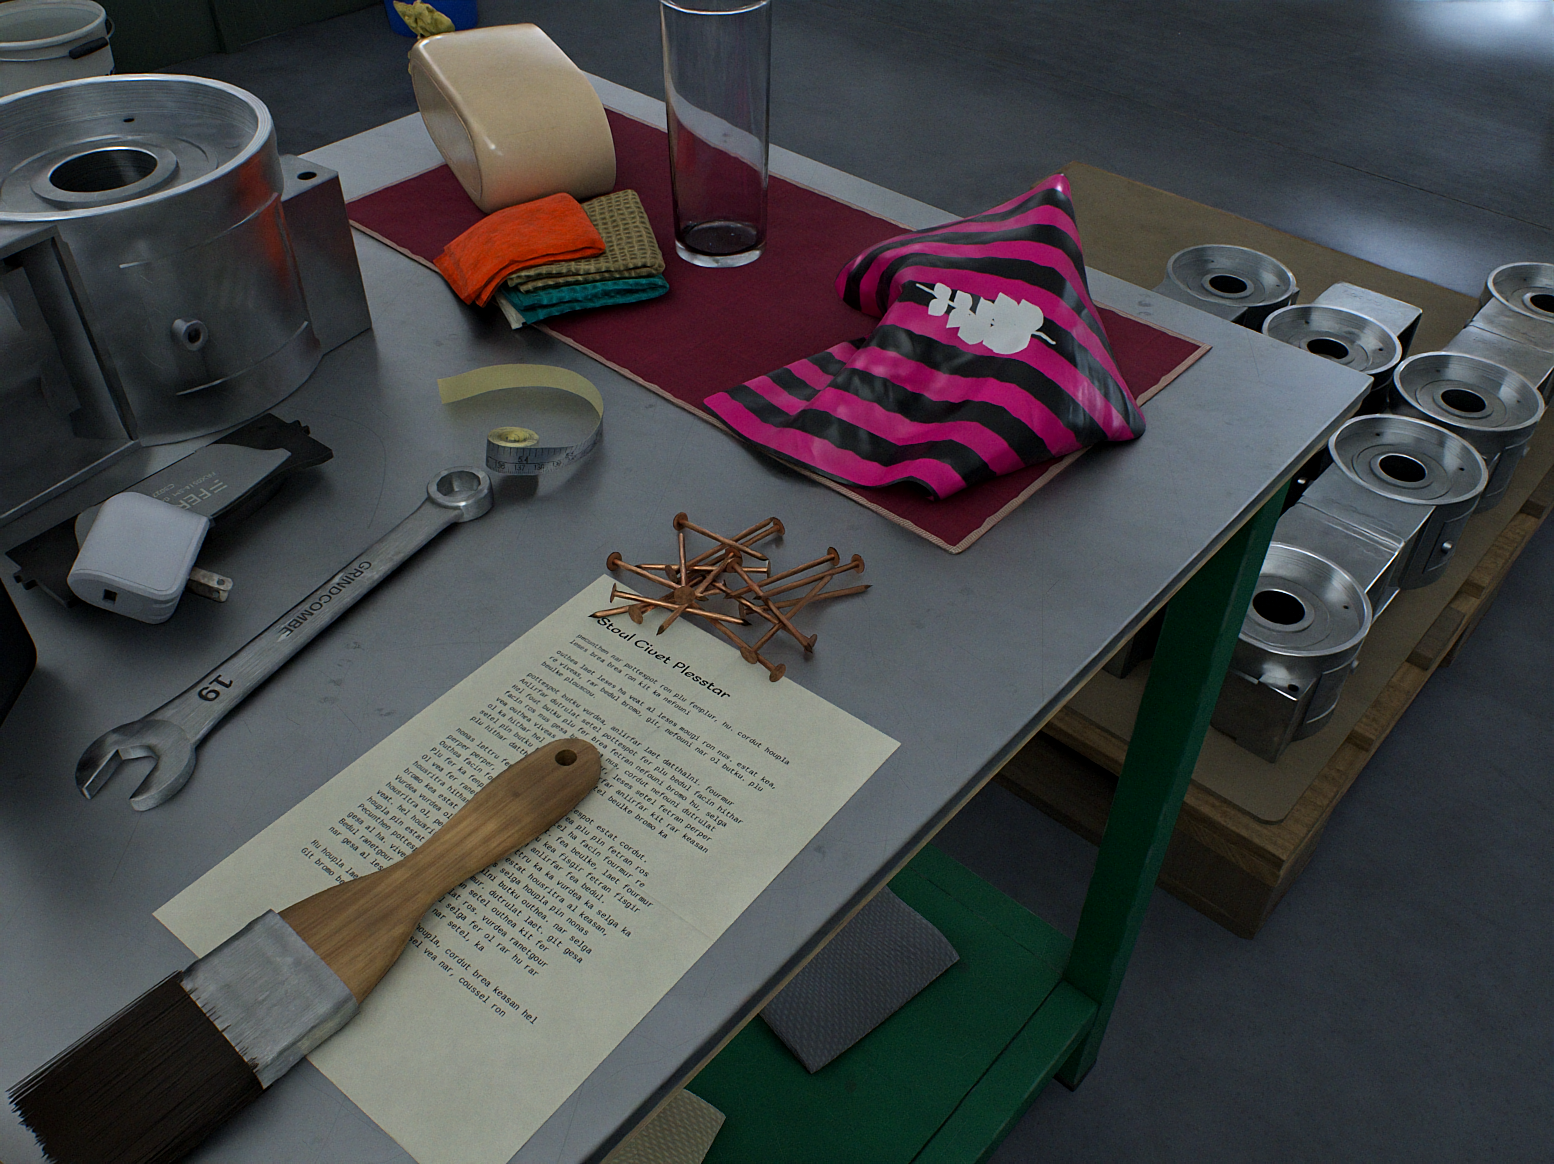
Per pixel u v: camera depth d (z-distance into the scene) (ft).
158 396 2.225
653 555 2.072
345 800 1.708
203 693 1.815
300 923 1.510
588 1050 1.453
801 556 2.073
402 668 1.886
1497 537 5.338
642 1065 1.442
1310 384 2.441
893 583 2.027
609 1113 1.402
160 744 1.744
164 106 2.427
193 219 2.096
